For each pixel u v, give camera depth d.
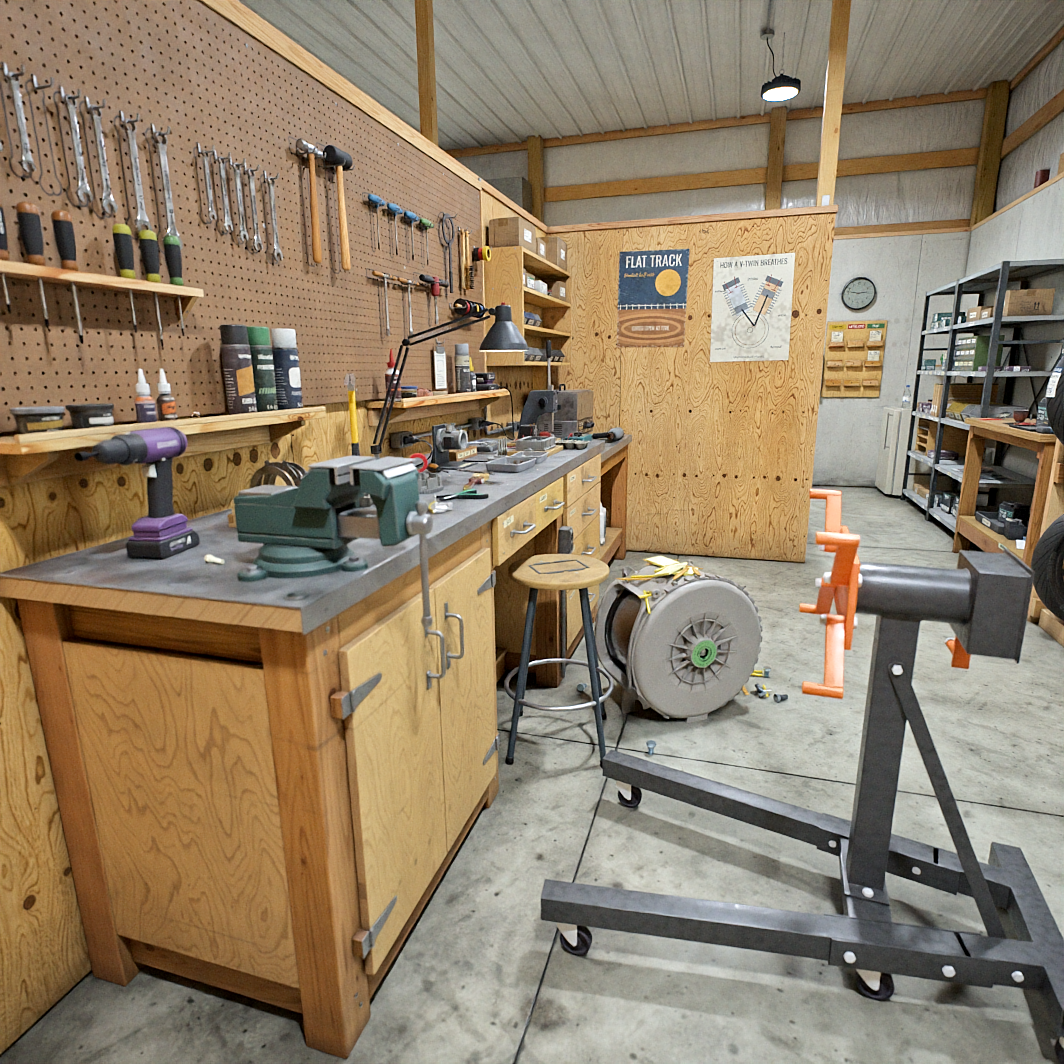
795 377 4.044
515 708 2.120
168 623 1.145
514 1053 1.236
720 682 2.379
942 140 6.215
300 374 1.924
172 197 1.462
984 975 1.255
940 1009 1.311
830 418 6.869
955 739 2.253
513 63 5.426
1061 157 4.450
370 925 1.240
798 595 3.687
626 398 4.369
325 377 2.041
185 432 1.376
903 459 6.224
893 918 1.527
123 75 1.332
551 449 2.724
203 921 1.263
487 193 3.283
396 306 2.437
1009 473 4.781
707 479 4.335
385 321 2.366
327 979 1.193
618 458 3.977
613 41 5.052
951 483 6.152
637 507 4.513
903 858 1.522
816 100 6.248
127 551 1.249
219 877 1.222
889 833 1.383
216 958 1.277
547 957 1.437
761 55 5.345
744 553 4.372
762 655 2.927
